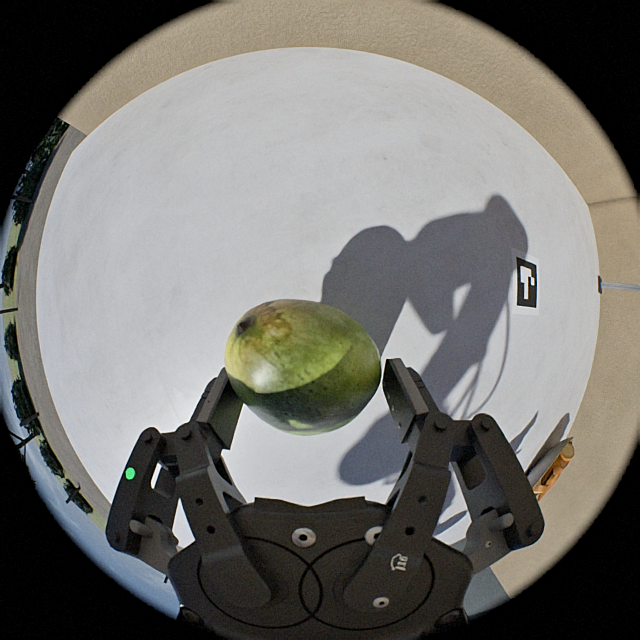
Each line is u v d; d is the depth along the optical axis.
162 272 0.165
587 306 0.226
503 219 0.182
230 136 0.151
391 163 0.168
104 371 0.170
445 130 0.163
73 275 0.146
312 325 0.066
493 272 0.188
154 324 0.170
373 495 0.215
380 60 0.136
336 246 0.175
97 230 0.145
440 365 0.195
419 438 0.055
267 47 0.167
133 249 0.158
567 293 0.208
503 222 0.182
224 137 0.151
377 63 0.138
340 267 0.177
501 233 0.184
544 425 0.247
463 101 0.153
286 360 0.060
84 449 0.180
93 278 0.154
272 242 0.171
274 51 0.121
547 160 0.172
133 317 0.167
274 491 0.204
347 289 0.180
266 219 0.168
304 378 0.062
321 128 0.158
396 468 0.210
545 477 0.208
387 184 0.170
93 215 0.139
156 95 0.110
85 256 0.147
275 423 0.075
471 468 0.052
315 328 0.066
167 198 0.155
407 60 0.198
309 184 0.166
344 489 0.209
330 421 0.079
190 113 0.137
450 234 0.180
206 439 0.060
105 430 0.179
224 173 0.158
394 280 0.182
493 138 0.165
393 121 0.160
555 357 0.220
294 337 0.062
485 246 0.184
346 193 0.170
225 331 0.177
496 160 0.171
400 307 0.185
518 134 0.163
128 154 0.133
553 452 0.218
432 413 0.062
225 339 0.178
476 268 0.186
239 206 0.164
